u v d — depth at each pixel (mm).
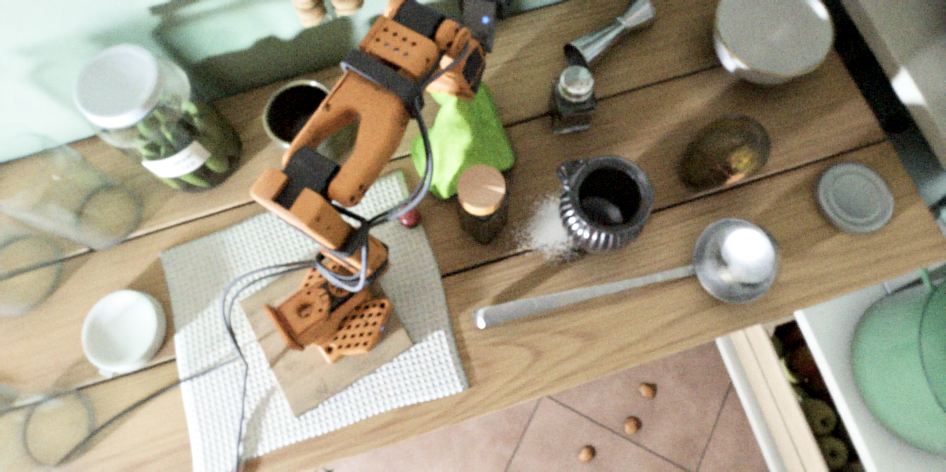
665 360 1397
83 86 504
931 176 840
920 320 775
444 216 628
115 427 569
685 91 667
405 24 388
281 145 582
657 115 658
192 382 579
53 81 578
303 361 572
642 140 649
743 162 564
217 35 592
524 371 574
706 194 630
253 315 588
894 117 833
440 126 580
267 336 580
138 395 578
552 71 680
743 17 672
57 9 500
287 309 515
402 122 385
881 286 957
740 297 570
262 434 561
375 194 637
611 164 539
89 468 557
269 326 584
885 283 959
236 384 577
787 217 615
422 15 390
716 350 1400
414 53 378
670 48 686
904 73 612
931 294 775
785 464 1210
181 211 640
